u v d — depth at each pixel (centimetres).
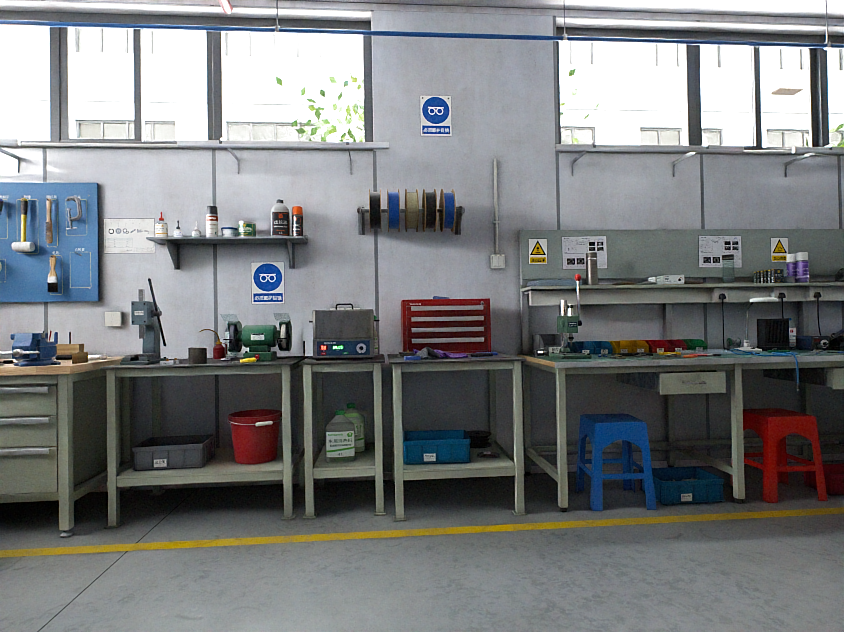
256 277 333.1
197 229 320.3
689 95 369.7
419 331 307.4
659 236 350.1
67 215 321.0
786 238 357.6
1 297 317.2
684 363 276.4
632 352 328.2
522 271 342.0
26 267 318.6
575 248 345.0
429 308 308.1
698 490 284.2
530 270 342.4
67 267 320.6
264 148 332.2
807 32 375.4
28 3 325.9
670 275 327.0
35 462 254.1
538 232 343.2
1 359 315.1
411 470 268.1
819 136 379.8
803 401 359.7
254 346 286.7
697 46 371.5
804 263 334.8
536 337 333.9
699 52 371.6
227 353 316.4
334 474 275.0
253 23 345.1
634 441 278.3
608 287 321.4
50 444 254.8
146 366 265.4
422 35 323.2
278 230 319.8
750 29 370.1
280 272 334.4
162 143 339.2
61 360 294.2
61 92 335.1
